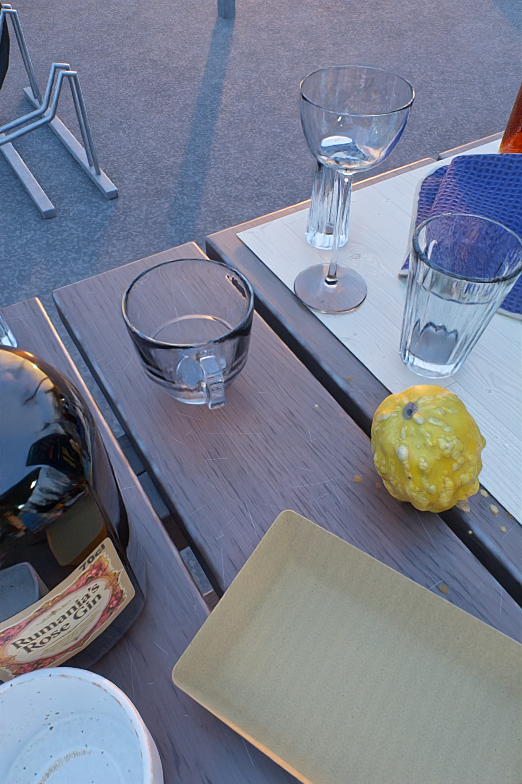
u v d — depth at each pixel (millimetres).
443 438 292
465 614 265
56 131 2063
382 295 463
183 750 262
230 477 355
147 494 386
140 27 2798
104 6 2985
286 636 289
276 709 268
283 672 278
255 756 261
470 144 628
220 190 1870
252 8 2989
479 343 429
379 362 416
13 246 1667
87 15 2897
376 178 581
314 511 340
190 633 295
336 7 3012
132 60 2540
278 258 492
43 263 1618
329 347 427
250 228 523
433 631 280
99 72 2454
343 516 338
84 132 1810
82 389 399
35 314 447
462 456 295
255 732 247
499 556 325
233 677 277
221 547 325
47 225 1735
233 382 404
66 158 1990
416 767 254
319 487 351
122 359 417
